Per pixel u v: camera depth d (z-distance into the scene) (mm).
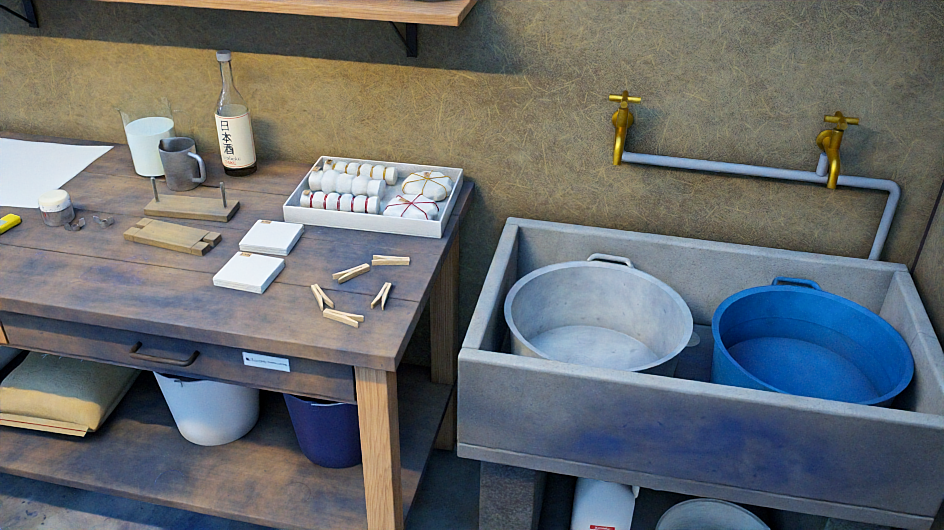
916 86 1609
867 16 1559
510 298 1746
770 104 1691
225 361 1522
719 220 1856
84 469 1875
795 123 1701
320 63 1853
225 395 1857
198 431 1913
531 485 1710
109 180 1889
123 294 1508
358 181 1782
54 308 1481
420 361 2274
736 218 1845
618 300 1883
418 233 1694
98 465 1887
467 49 1764
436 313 2028
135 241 1660
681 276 1890
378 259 1601
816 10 1573
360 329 1432
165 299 1497
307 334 1418
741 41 1635
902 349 1620
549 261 1943
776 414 1417
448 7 1554
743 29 1622
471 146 1887
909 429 1375
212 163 1969
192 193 1841
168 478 1859
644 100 1743
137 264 1594
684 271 1881
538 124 1823
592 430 1525
